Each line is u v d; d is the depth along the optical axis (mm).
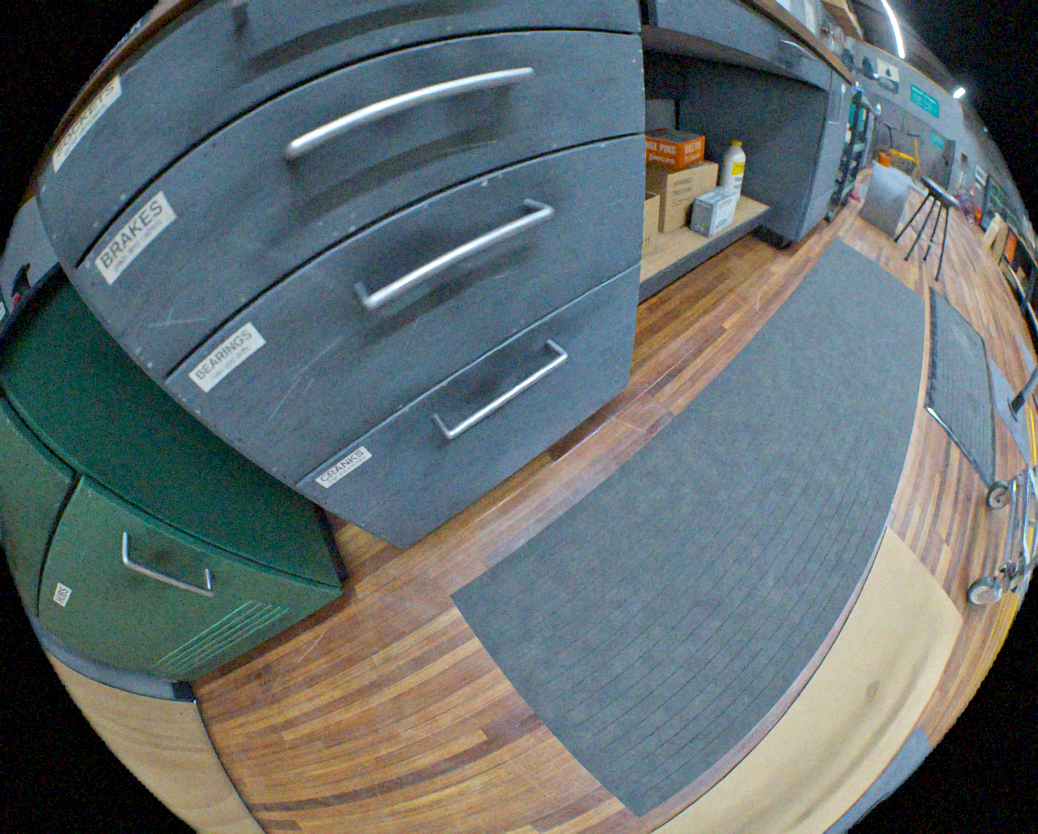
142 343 149
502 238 269
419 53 154
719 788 264
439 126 206
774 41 270
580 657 498
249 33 74
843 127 705
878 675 272
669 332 918
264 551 410
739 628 462
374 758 388
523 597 582
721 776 284
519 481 733
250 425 260
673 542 594
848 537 488
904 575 375
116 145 56
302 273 220
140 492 217
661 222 918
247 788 251
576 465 734
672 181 804
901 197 943
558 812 302
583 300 452
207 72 75
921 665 208
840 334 806
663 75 854
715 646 455
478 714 453
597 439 762
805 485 587
